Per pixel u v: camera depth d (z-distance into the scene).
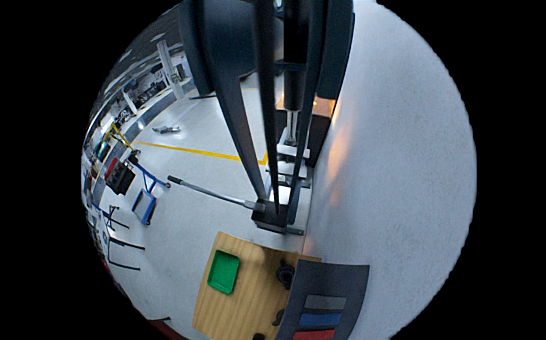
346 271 0.256
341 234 0.524
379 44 0.233
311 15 0.050
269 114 0.105
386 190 0.292
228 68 0.136
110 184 0.704
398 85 0.219
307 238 1.280
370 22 0.190
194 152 2.314
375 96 0.373
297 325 0.173
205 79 0.121
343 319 0.165
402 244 0.173
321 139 1.489
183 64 8.627
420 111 0.155
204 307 0.398
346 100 0.760
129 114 6.087
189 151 2.342
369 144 0.431
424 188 0.151
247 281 0.536
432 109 0.111
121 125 5.666
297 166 0.254
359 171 0.494
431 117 0.121
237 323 0.363
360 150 0.509
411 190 0.192
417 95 0.150
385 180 0.305
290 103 0.456
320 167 1.473
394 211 0.238
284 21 0.202
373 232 0.302
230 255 0.615
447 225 0.065
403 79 0.186
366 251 0.301
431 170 0.135
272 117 0.108
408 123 0.208
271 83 0.081
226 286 0.505
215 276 0.533
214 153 2.266
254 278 0.548
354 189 0.512
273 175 0.196
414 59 0.099
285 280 0.493
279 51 0.345
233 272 0.558
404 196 0.213
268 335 0.320
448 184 0.083
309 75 0.107
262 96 0.090
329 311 0.191
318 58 0.089
